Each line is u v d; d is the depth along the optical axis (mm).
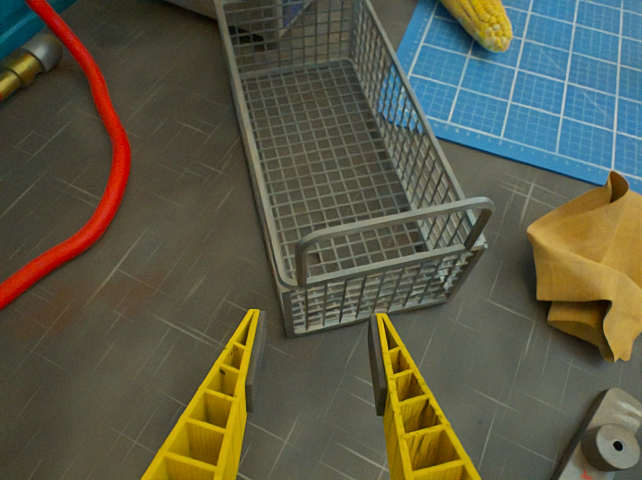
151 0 517
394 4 534
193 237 374
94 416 306
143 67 465
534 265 376
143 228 376
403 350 133
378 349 135
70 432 300
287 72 471
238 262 365
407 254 375
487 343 342
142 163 407
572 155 430
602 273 318
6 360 320
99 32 488
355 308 321
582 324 347
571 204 358
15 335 329
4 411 304
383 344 136
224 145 421
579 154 431
